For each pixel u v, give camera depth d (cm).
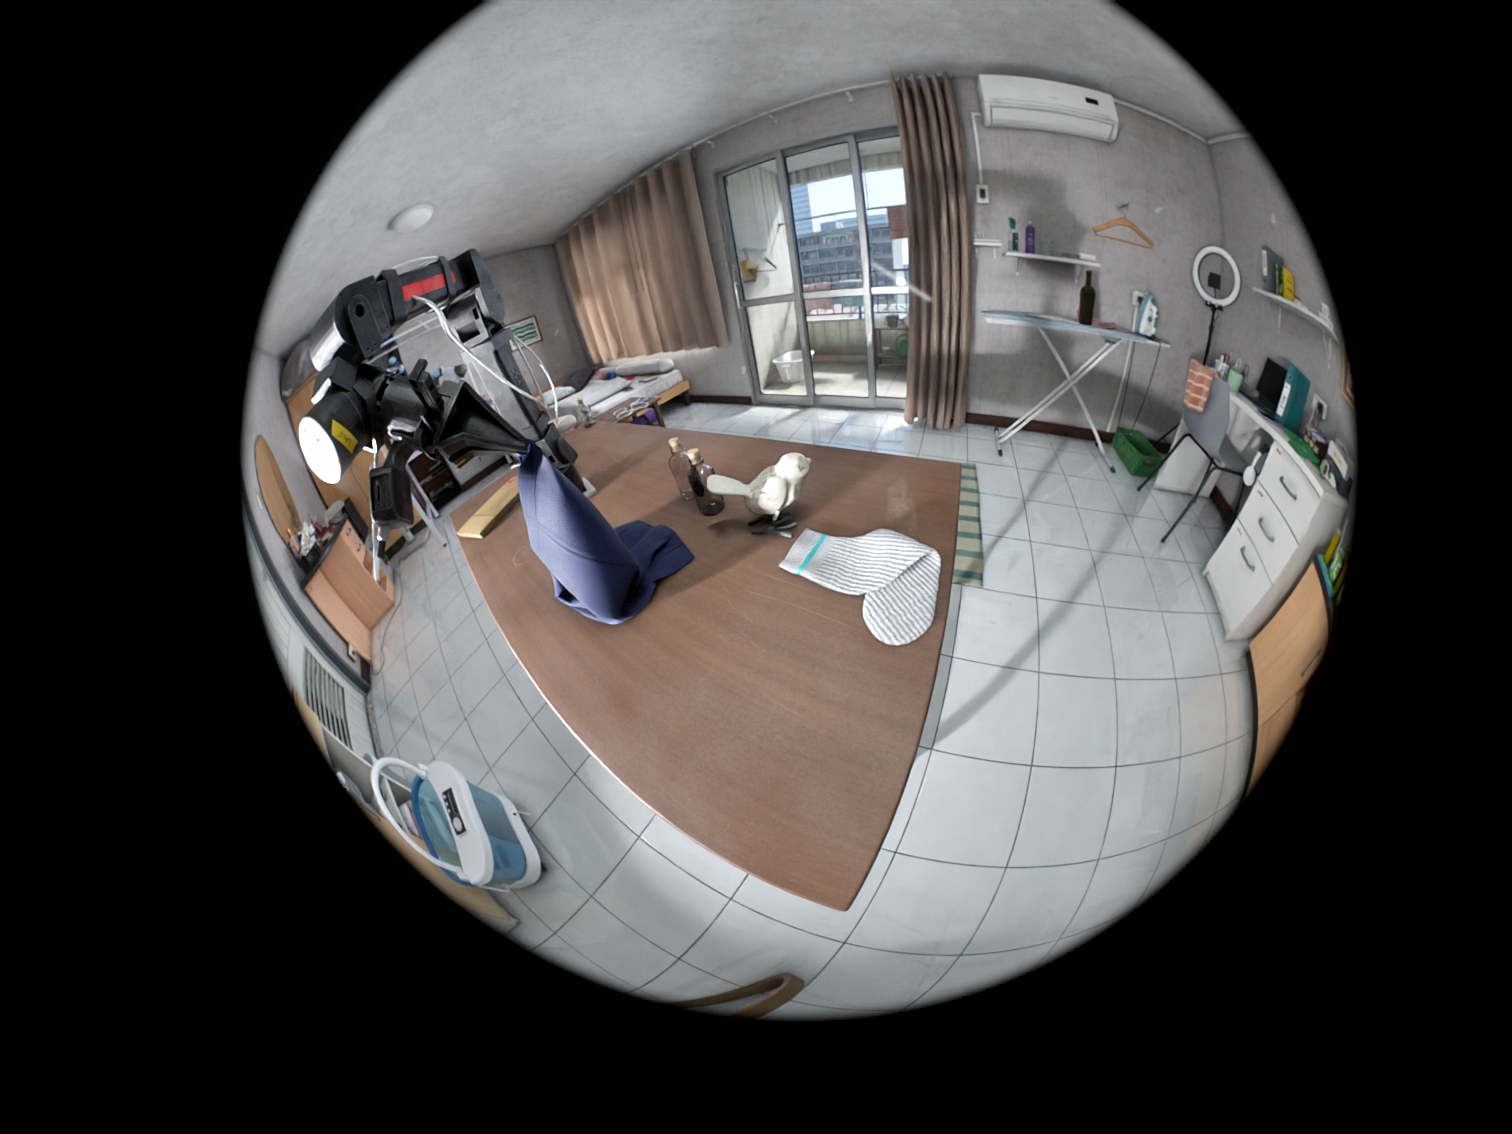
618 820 44.9
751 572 34.6
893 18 46.9
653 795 14.9
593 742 18.1
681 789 15.6
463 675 74.3
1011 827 35.0
